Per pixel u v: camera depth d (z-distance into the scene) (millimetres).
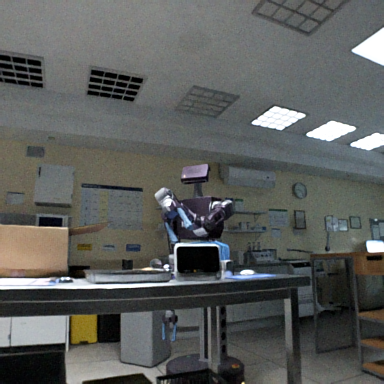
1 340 2718
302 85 3283
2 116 3266
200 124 3992
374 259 2447
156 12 2243
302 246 5123
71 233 1371
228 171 4608
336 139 4850
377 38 2469
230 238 4606
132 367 2530
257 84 3285
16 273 1005
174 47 2668
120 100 3555
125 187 4140
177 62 2892
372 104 3658
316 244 5259
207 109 3839
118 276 914
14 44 2507
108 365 2566
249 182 4749
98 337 3362
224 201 1930
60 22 2292
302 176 5456
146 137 3915
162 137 4004
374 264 2223
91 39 2516
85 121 3642
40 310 787
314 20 2277
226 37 2539
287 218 5114
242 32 2474
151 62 2882
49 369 1211
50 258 1058
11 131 3412
